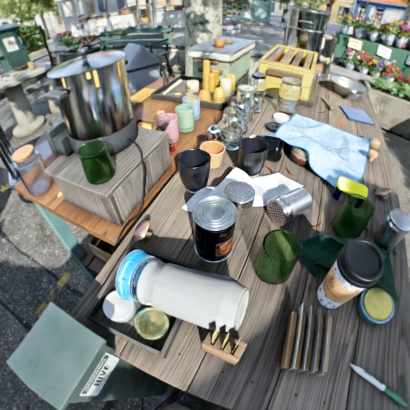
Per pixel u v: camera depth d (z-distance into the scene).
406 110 2.373
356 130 0.943
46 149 1.833
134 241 0.558
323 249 0.542
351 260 0.356
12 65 3.284
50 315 0.343
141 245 0.551
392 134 2.687
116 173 0.640
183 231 0.580
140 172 0.698
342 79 1.279
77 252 1.171
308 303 0.455
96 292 0.466
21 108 2.442
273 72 1.042
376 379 0.326
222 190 0.641
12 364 0.280
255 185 0.659
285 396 0.331
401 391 0.315
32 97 3.582
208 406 0.916
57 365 0.286
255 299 0.466
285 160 0.772
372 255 0.360
